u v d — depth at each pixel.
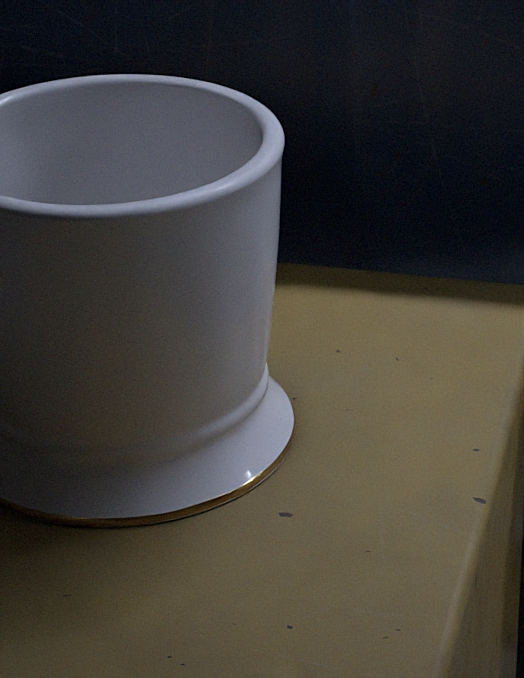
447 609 0.486
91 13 0.684
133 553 0.506
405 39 0.666
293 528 0.518
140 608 0.484
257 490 0.535
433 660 0.467
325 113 0.687
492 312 0.637
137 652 0.468
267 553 0.507
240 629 0.477
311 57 0.676
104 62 0.693
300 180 0.715
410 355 0.609
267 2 0.670
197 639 0.473
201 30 0.679
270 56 0.679
